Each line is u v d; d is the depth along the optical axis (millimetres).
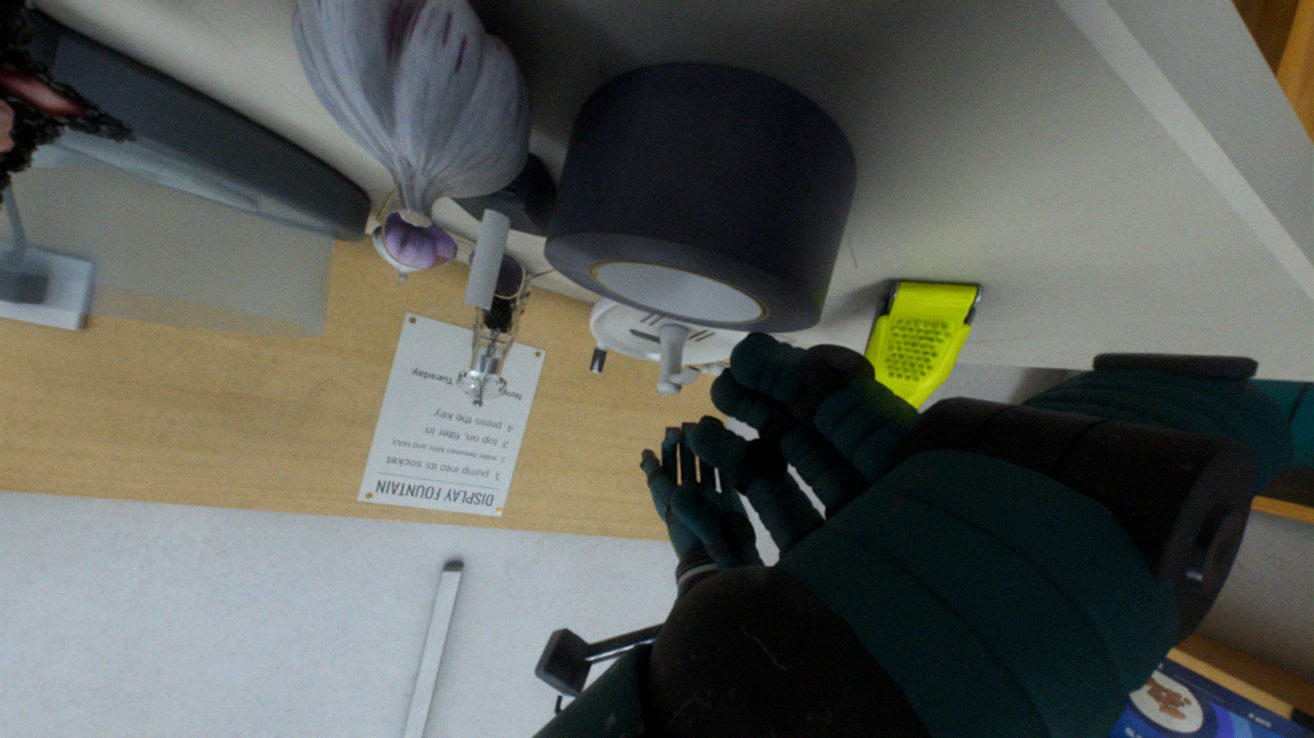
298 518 478
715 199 84
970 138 85
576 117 114
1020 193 99
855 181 109
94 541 416
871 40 69
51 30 137
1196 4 66
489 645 583
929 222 123
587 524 590
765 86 83
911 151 94
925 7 62
